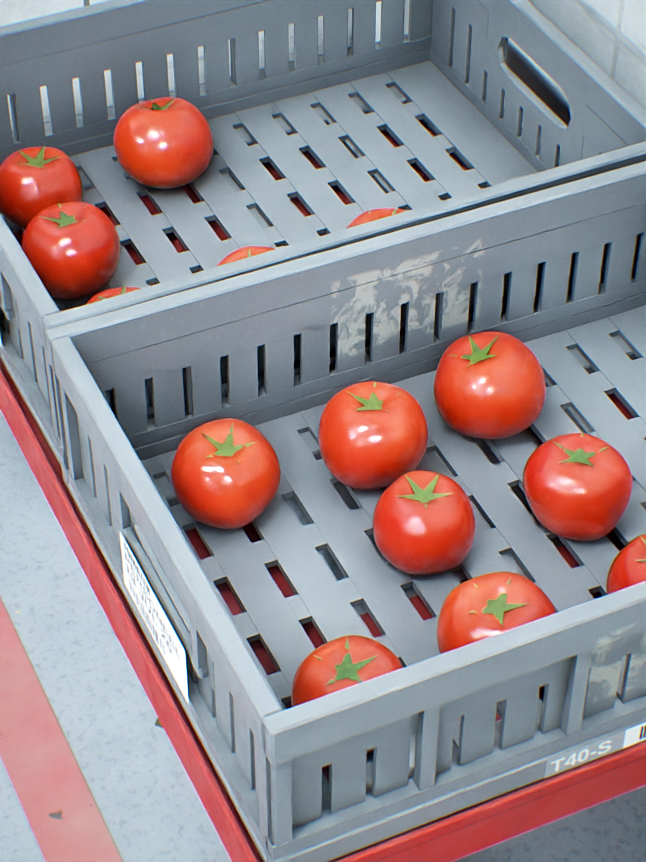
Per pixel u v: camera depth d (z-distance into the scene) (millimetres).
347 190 1331
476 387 1115
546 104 1382
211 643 914
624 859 1141
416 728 917
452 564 1059
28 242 1222
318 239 1117
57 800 1170
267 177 1342
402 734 915
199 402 1129
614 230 1186
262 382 1161
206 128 1315
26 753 1195
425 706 897
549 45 1279
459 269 1151
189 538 1113
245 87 1389
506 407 1117
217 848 1146
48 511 1347
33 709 1220
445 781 946
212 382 1124
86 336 1062
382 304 1142
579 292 1208
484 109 1391
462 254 1144
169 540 945
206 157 1317
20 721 1213
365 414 1090
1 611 1279
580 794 999
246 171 1347
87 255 1213
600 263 1200
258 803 950
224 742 976
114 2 1305
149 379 1127
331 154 1362
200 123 1311
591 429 1162
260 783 911
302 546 1089
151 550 1020
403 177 1342
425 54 1443
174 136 1297
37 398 1162
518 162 1355
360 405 1103
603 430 1158
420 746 921
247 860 952
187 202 1321
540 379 1132
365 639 979
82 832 1153
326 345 1144
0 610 1280
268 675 1022
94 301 1175
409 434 1092
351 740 901
